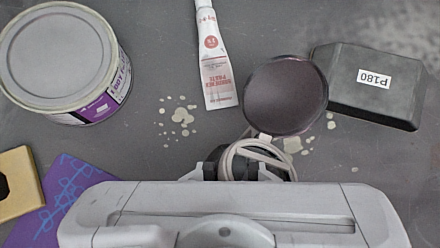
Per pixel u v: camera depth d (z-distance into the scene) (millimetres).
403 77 347
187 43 398
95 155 368
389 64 350
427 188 355
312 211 195
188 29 402
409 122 341
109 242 168
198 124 374
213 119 375
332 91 344
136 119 377
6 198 344
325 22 401
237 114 376
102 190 225
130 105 381
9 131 375
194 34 401
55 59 329
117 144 370
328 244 169
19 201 343
